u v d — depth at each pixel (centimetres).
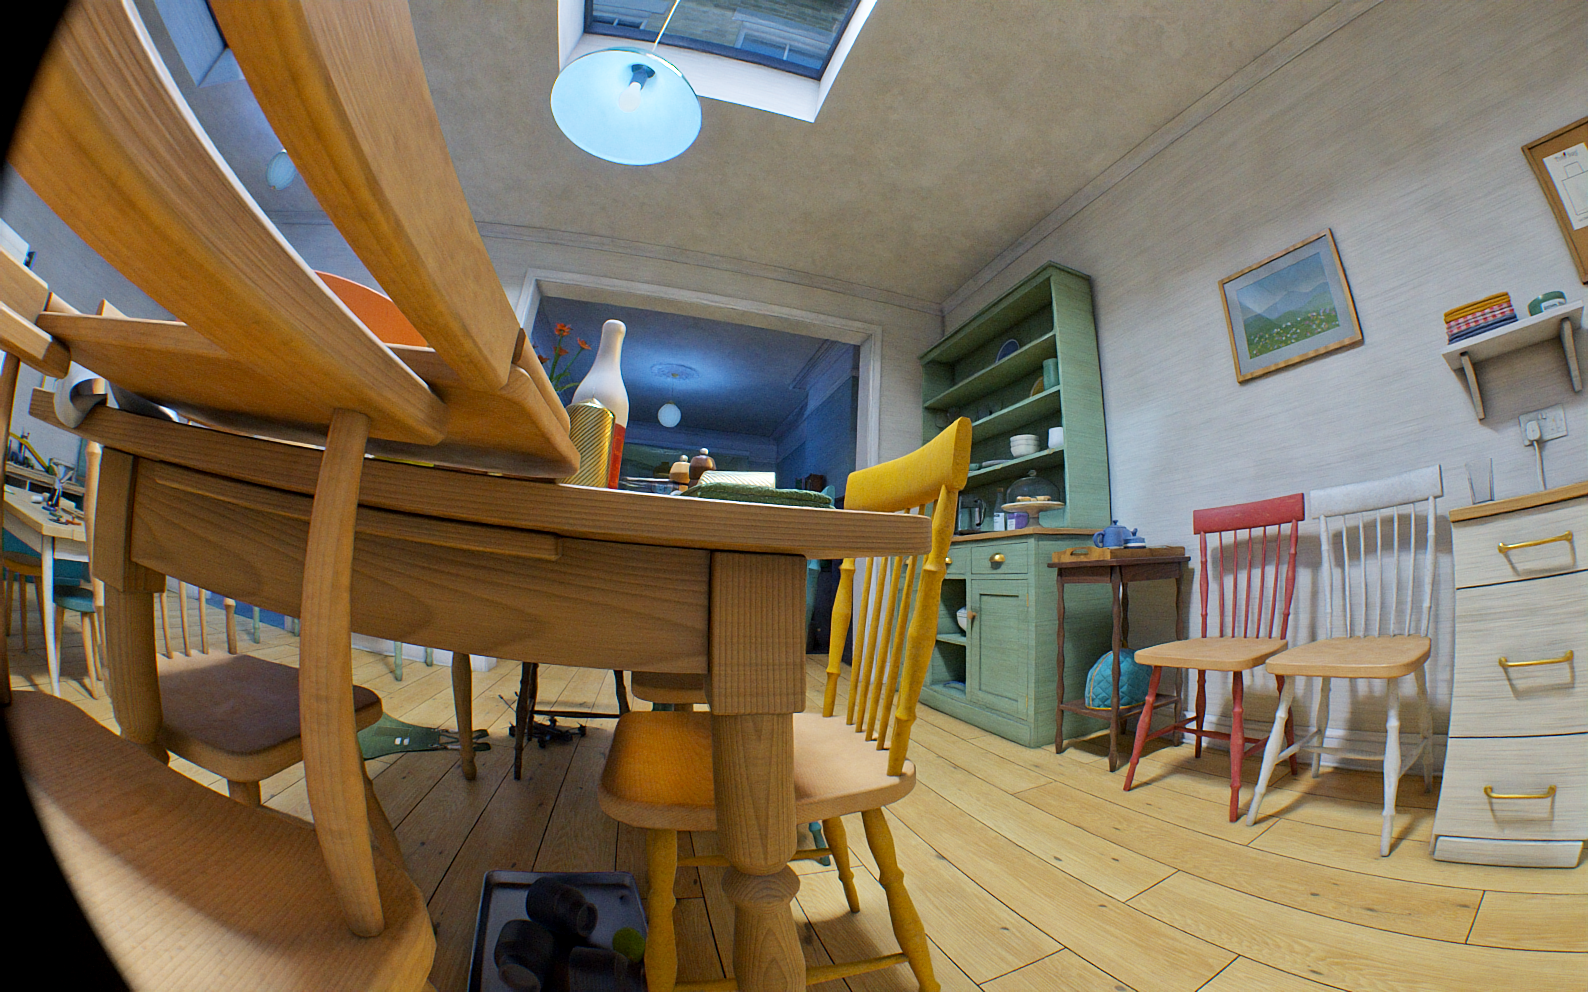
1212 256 193.2
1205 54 164.5
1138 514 219.5
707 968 58.0
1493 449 93.5
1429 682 100.2
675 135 120.1
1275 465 163.4
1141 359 226.7
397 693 142.9
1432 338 112.5
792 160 242.9
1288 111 155.2
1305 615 144.3
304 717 7.3
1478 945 27.0
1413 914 43.7
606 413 57.3
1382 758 86.2
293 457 17.0
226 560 17.5
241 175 123.0
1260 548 164.7
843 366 512.0
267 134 112.9
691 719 77.1
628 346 502.4
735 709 35.8
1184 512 197.8
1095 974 58.5
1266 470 166.5
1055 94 199.3
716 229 296.0
